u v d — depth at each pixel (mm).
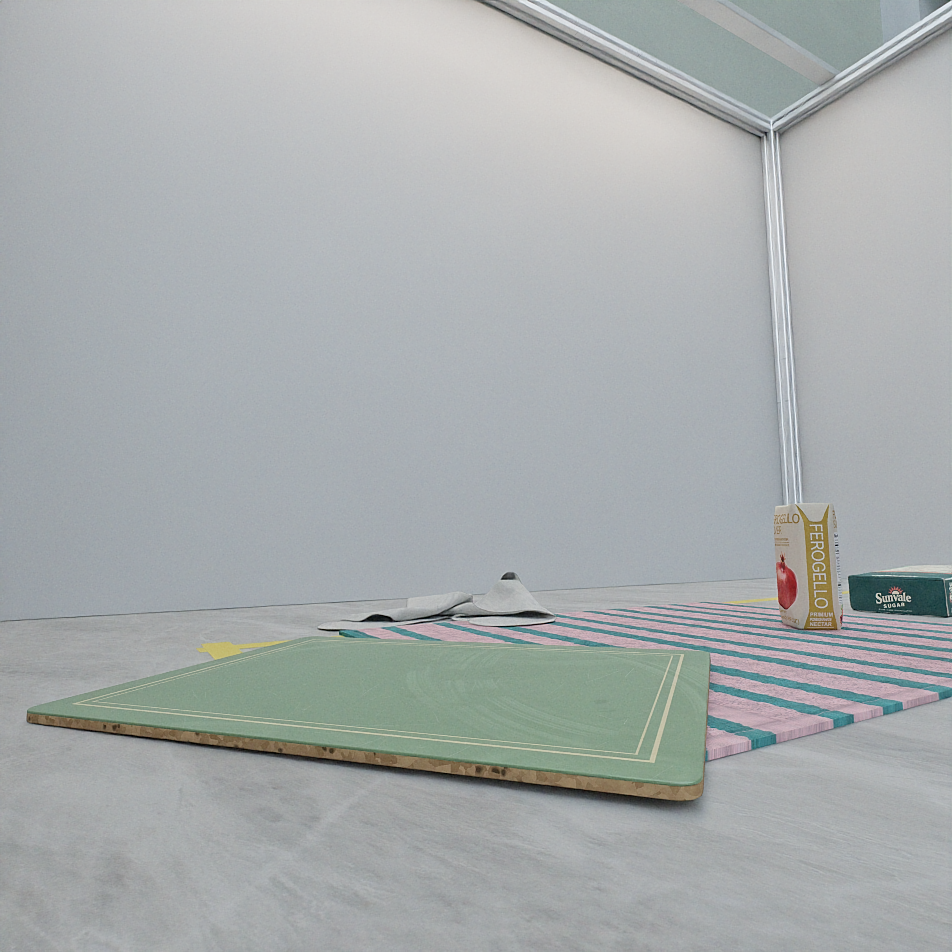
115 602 723
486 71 1069
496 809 184
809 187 1372
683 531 1199
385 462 907
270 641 511
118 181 767
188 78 821
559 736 224
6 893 142
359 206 926
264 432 826
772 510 1340
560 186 1128
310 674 340
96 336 739
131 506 740
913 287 1181
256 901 137
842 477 1281
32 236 717
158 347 772
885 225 1230
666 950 120
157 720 259
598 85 1202
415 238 968
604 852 158
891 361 1209
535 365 1060
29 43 734
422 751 212
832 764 218
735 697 298
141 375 759
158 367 770
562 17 1137
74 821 178
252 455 815
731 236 1361
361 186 931
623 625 561
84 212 746
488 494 989
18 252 709
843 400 1286
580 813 180
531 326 1064
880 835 165
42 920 131
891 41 1207
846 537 1269
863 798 189
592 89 1192
